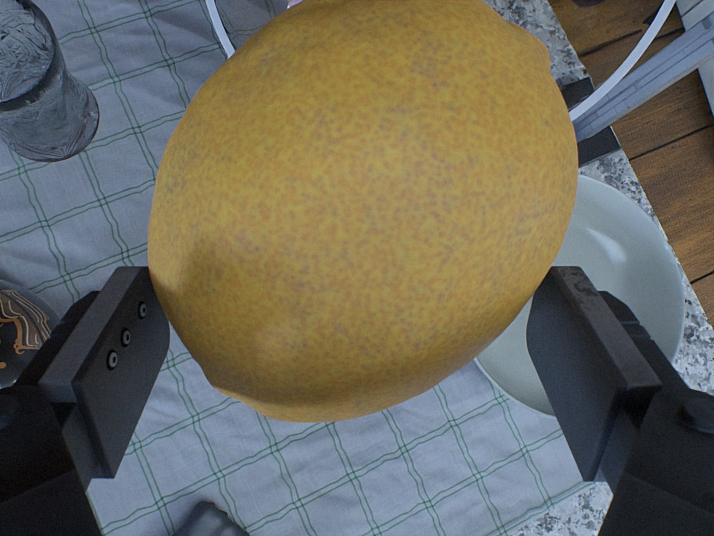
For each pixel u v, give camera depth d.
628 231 0.452
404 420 0.421
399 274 0.081
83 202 0.408
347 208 0.079
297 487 0.402
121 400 0.097
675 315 0.431
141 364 0.107
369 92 0.079
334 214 0.079
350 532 0.403
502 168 0.082
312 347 0.086
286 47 0.088
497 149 0.082
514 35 0.090
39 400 0.078
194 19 0.442
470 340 0.095
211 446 0.397
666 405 0.076
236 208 0.082
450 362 0.097
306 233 0.080
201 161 0.088
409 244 0.080
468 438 0.426
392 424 0.419
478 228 0.082
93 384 0.087
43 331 0.339
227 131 0.086
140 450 0.390
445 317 0.087
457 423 0.426
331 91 0.080
